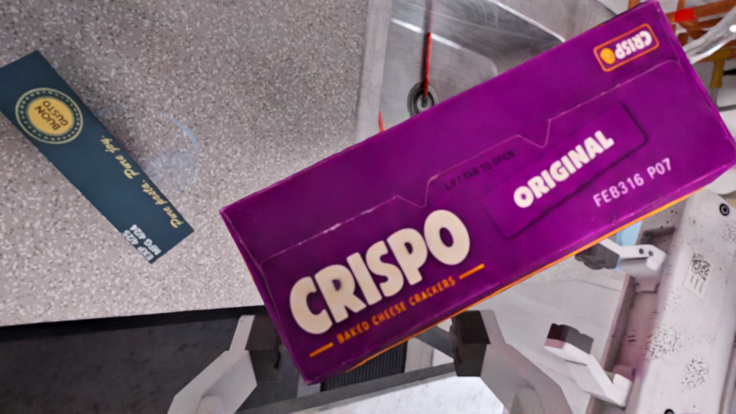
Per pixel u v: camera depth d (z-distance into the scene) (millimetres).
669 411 223
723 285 250
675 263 246
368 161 131
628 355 250
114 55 409
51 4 377
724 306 251
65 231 404
